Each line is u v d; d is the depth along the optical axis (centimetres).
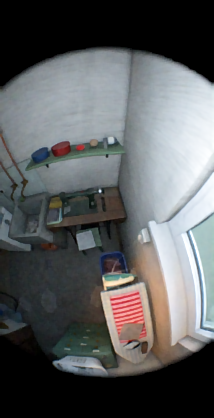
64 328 81.0
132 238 98.2
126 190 97.4
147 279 66.3
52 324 81.0
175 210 40.6
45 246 145.2
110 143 70.0
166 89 14.0
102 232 176.6
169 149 30.8
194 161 21.3
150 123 35.3
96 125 61.5
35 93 21.5
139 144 53.1
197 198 29.5
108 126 63.7
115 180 120.5
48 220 100.0
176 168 30.4
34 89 17.7
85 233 128.3
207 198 23.1
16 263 131.0
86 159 88.8
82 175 104.8
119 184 120.5
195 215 29.7
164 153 34.5
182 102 13.1
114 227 181.9
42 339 49.5
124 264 129.2
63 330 77.8
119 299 57.7
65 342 36.1
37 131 50.8
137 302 55.8
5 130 33.4
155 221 52.7
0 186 76.1
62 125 54.6
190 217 32.5
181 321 21.9
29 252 147.4
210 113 7.2
